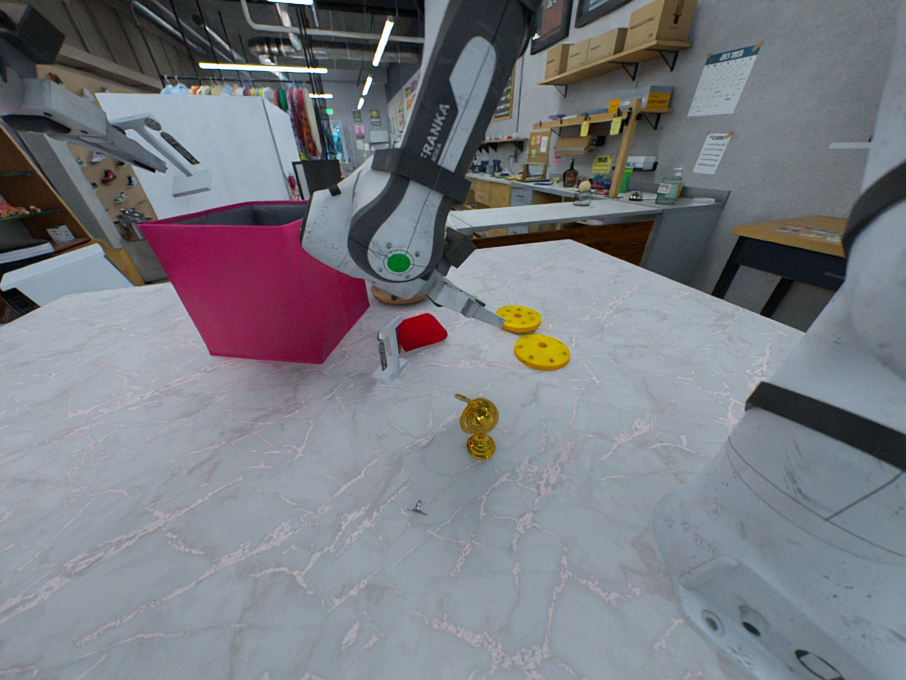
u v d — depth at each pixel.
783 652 0.235
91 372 0.598
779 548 0.222
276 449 0.433
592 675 0.242
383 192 0.264
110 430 0.470
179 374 0.587
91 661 0.254
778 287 1.605
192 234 0.488
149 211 6.033
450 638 0.262
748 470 0.233
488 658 0.251
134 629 0.271
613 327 0.705
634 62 2.137
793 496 0.206
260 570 0.308
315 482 0.388
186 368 0.603
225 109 2.018
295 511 0.358
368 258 0.290
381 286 0.433
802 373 0.212
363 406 0.503
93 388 0.556
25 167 2.966
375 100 12.769
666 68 1.993
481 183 3.992
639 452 0.417
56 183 3.798
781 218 1.582
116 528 0.345
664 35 1.777
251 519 0.351
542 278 0.978
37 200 3.104
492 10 0.196
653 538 0.325
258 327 0.577
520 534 0.331
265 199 2.331
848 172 1.345
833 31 1.317
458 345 0.653
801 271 1.136
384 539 0.330
